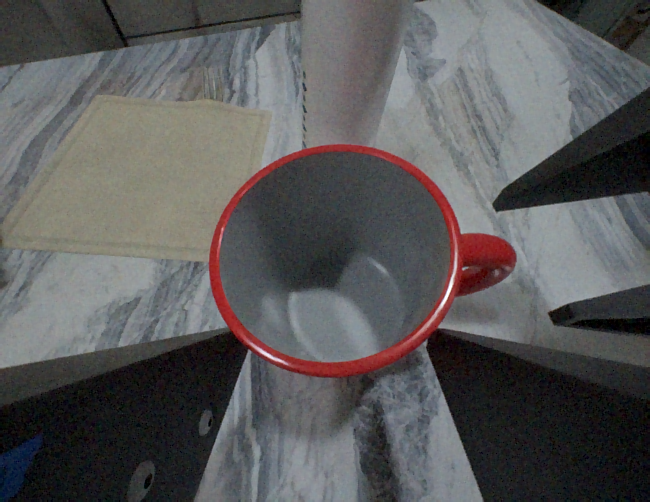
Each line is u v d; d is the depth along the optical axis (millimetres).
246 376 186
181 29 533
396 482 165
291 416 177
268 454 167
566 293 233
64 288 206
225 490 158
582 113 361
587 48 450
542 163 112
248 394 181
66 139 275
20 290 203
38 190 244
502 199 122
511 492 55
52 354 184
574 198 124
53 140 275
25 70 324
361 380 190
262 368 189
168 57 357
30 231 225
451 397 83
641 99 97
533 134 333
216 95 314
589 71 415
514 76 393
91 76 327
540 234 261
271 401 180
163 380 55
